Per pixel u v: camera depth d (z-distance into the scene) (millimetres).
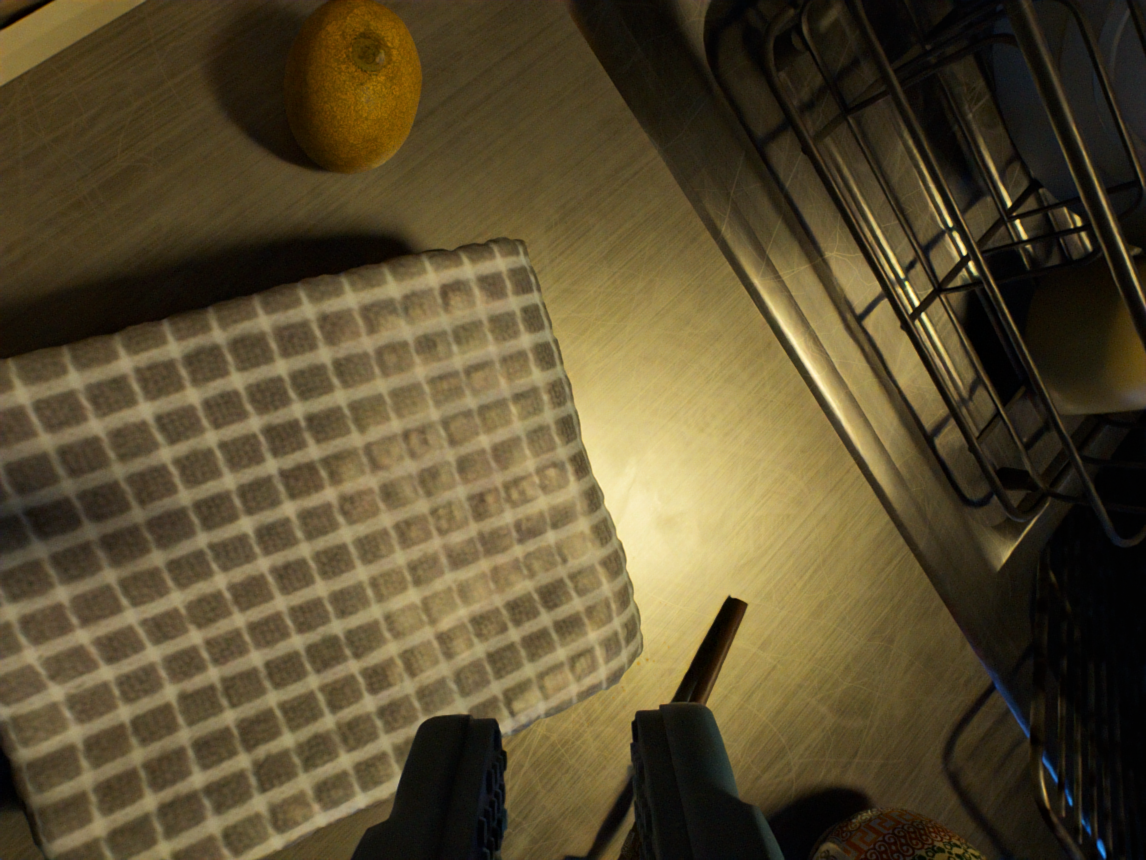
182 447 173
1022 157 352
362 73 196
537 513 209
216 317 173
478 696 201
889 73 245
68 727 172
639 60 280
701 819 72
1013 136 347
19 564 164
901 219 322
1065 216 408
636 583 304
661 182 293
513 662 206
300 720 186
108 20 210
